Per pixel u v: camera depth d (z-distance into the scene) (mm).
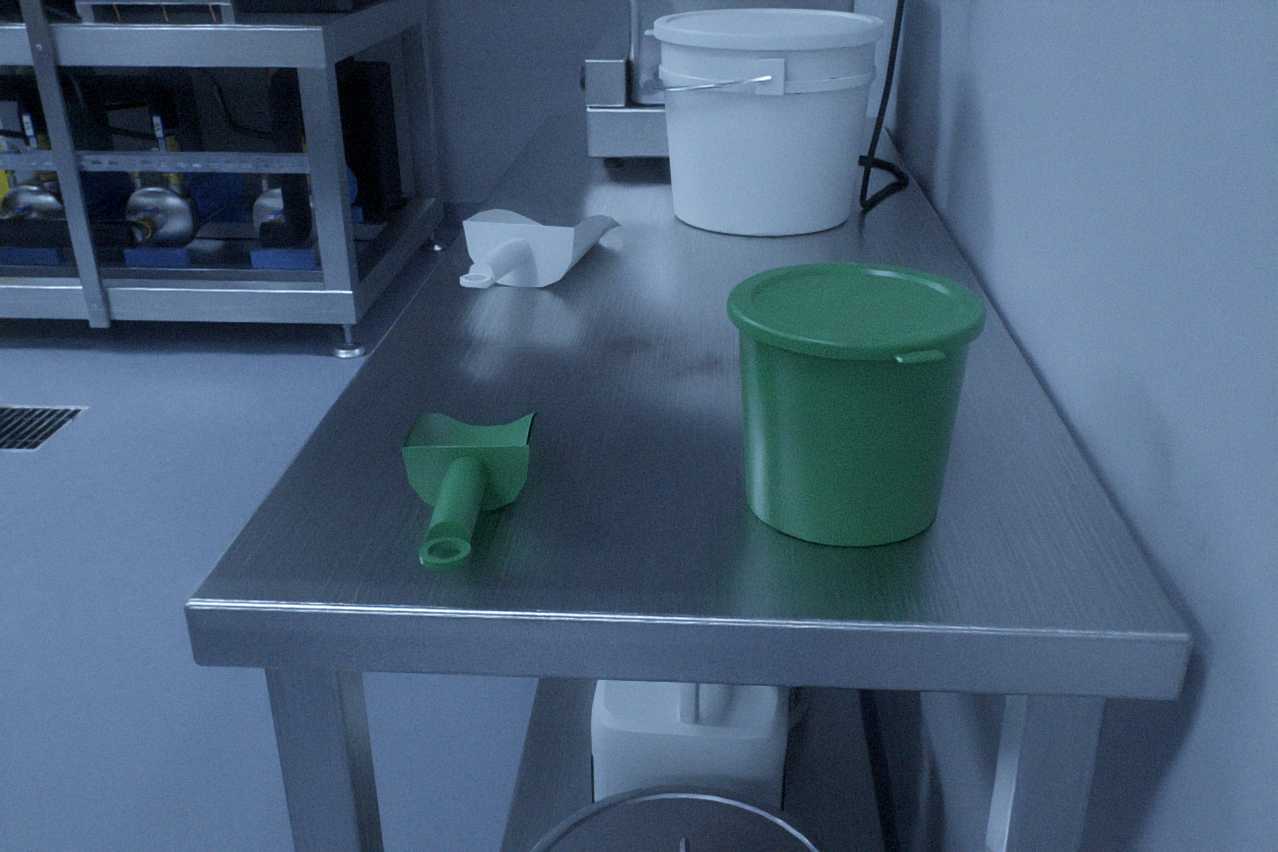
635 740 1109
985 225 1072
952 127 1237
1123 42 714
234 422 2848
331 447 749
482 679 1933
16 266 3341
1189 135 609
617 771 1127
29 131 3256
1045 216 875
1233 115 558
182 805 1678
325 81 2914
